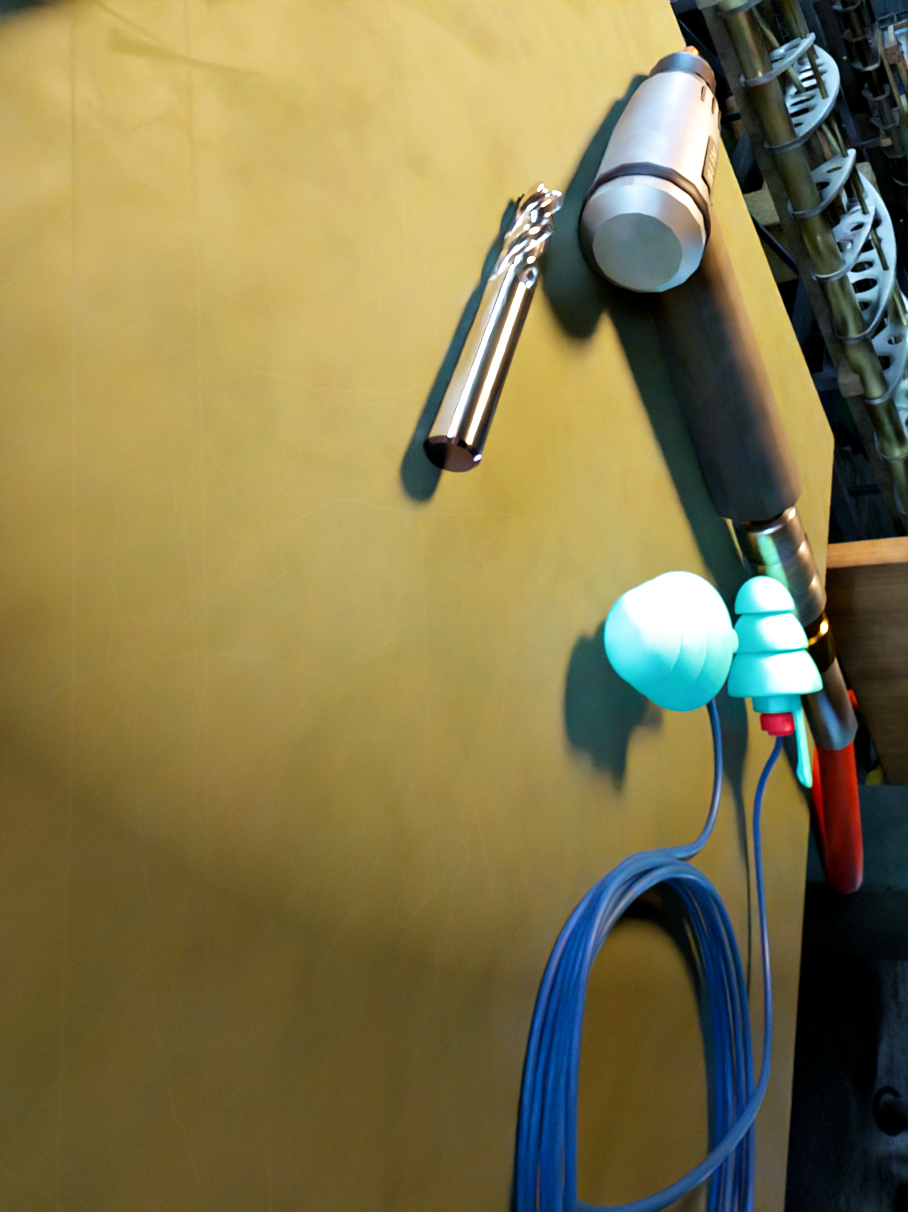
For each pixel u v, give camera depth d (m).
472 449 0.164
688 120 0.283
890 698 0.514
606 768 0.192
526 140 0.249
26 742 0.095
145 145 0.132
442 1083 0.130
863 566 0.495
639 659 0.187
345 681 0.136
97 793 0.100
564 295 0.241
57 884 0.094
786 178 1.691
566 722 0.184
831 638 0.290
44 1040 0.089
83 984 0.093
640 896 0.189
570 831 0.174
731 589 0.286
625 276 0.246
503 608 0.176
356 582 0.144
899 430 1.773
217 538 0.124
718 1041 0.196
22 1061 0.087
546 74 0.275
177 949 0.103
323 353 0.153
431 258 0.190
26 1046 0.088
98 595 0.107
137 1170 0.093
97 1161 0.090
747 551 0.283
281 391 0.142
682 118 0.282
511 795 0.162
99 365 0.116
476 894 0.147
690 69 0.337
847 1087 2.320
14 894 0.090
